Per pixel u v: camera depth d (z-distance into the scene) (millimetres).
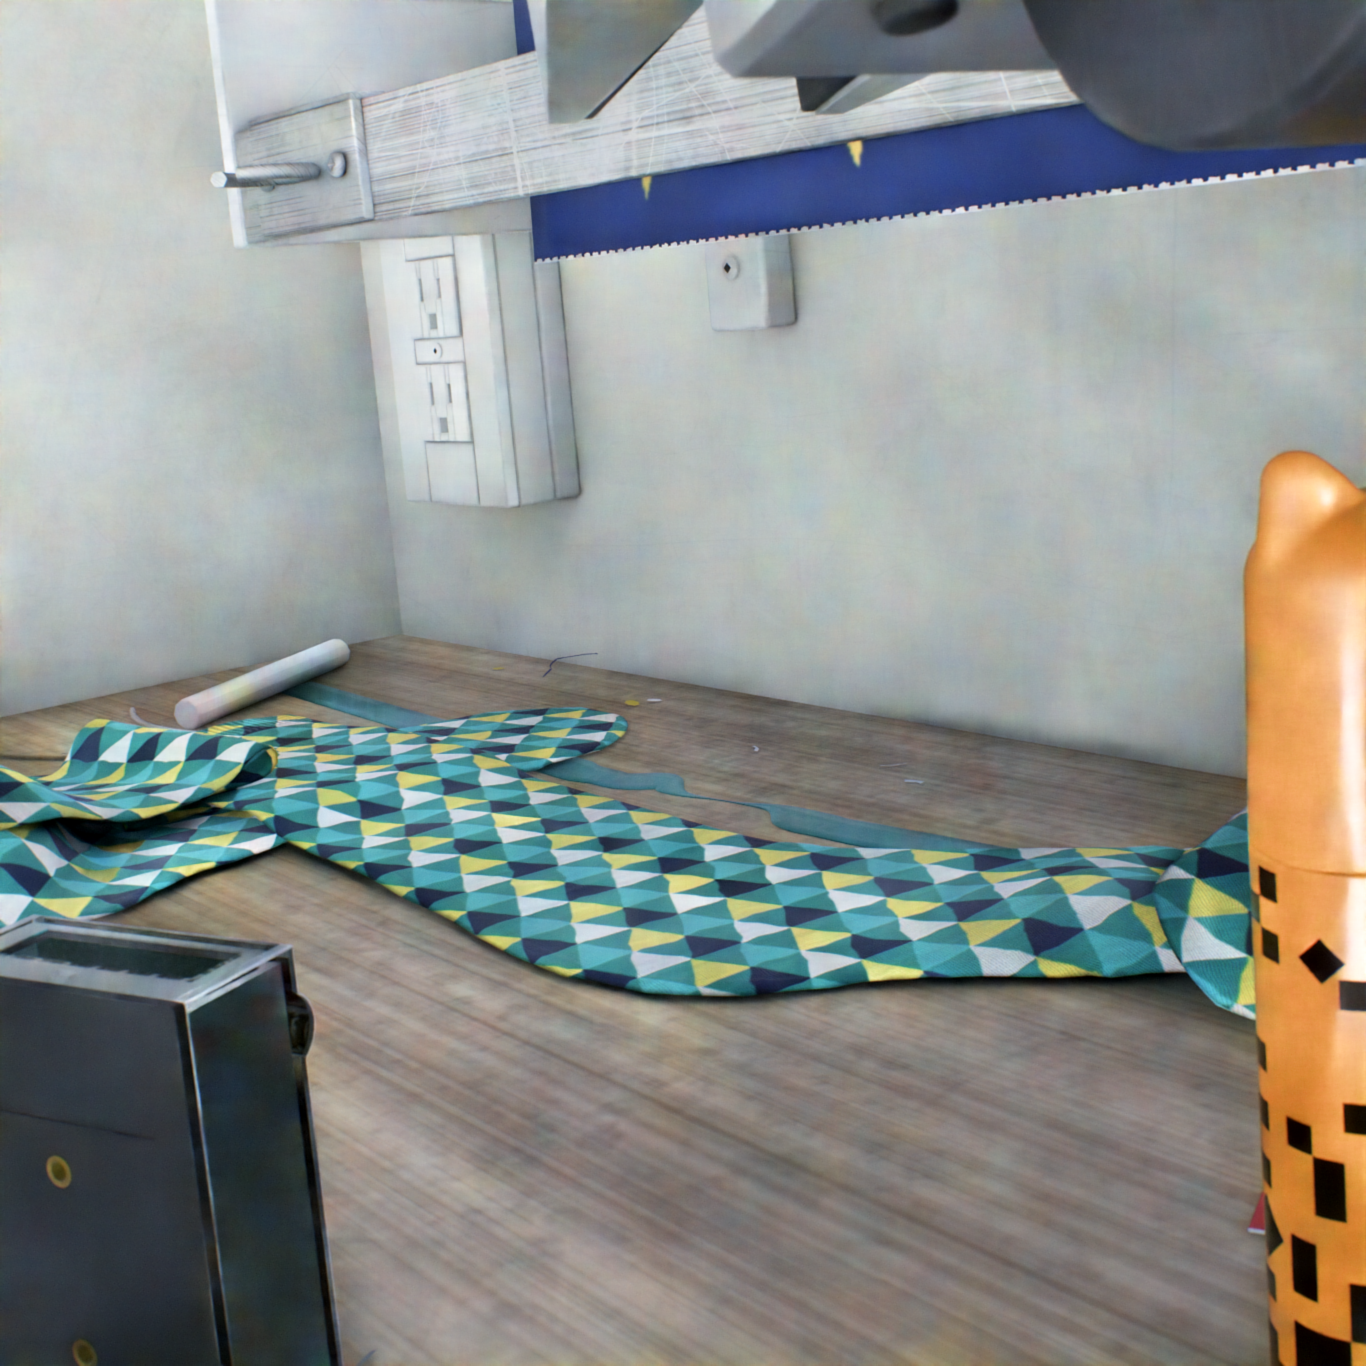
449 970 383
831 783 499
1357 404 445
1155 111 126
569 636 721
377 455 809
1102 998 339
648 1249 264
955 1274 250
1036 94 277
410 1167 296
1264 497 187
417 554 802
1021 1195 270
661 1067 326
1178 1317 236
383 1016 361
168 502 751
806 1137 294
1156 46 125
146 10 733
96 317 728
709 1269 257
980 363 536
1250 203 459
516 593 746
